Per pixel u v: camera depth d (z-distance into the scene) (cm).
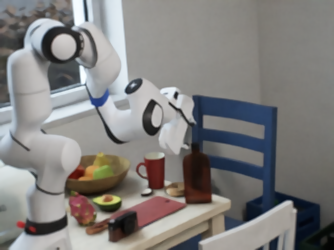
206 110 329.0
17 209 257.3
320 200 374.5
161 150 342.7
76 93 320.5
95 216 260.3
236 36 365.4
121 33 318.0
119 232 249.2
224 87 365.2
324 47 351.3
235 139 321.9
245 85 375.5
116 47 322.3
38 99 221.4
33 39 221.2
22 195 260.4
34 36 220.8
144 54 326.8
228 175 377.2
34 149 225.9
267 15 369.4
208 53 353.9
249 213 378.0
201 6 346.0
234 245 218.0
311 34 354.5
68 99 318.2
